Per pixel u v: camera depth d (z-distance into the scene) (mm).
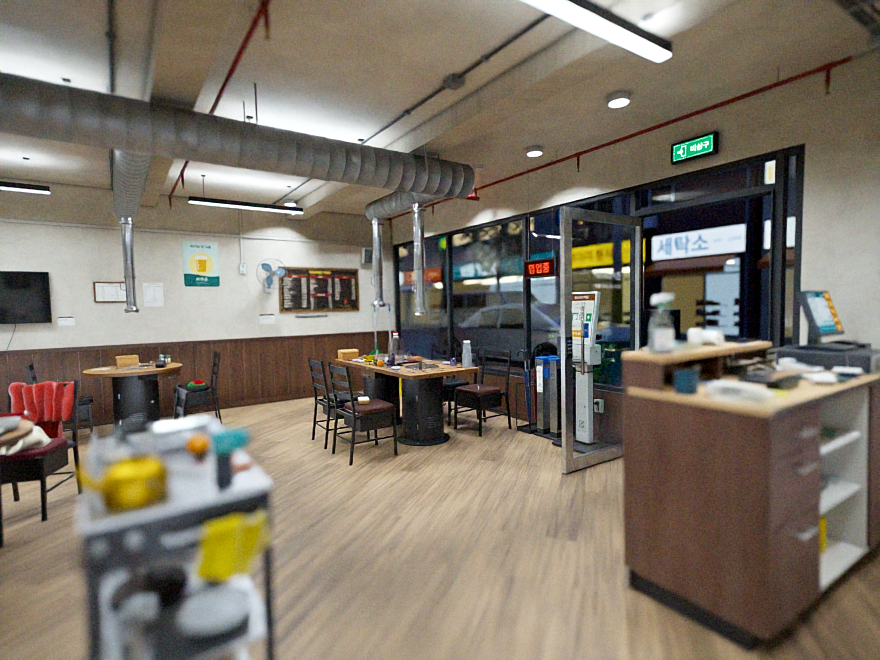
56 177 5195
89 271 5592
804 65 3046
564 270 3628
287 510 3174
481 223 5919
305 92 3218
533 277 5113
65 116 2581
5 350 5217
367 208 5379
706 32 2629
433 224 6785
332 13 2372
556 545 2646
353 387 7498
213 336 6344
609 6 2370
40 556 2691
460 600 2175
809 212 3162
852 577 2337
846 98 2995
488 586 2277
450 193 4100
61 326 5467
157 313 5980
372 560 2528
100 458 1588
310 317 7071
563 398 3693
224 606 1479
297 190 5863
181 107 3058
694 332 2383
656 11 2179
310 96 3279
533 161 4864
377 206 5175
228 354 6460
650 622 2015
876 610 2098
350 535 2807
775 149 3304
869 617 2053
